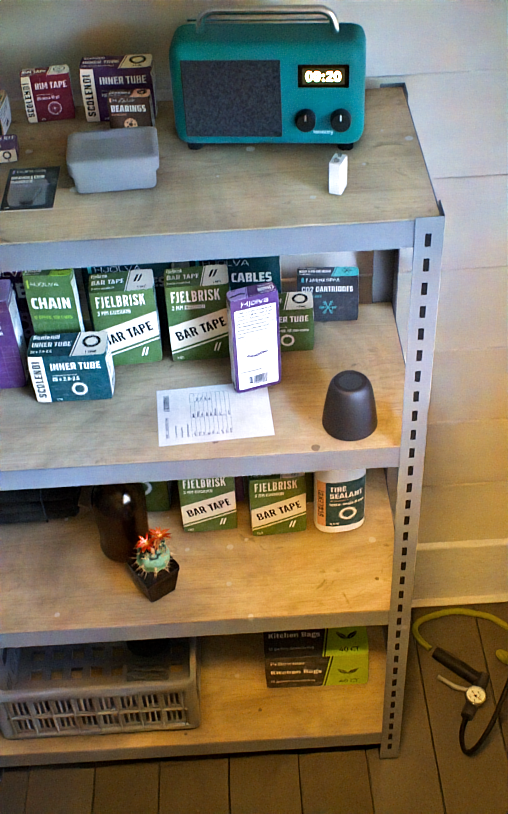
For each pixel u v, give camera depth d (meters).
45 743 2.192
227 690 2.264
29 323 1.800
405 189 1.420
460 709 2.322
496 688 2.356
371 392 1.626
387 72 1.666
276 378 1.743
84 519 2.092
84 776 2.246
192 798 2.201
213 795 2.203
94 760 2.203
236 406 1.719
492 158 1.774
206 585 1.965
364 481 1.971
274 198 1.418
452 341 2.030
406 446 1.635
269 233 1.373
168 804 2.193
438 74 1.672
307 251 1.394
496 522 2.381
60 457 1.652
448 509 2.345
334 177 1.400
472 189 1.811
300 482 1.958
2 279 1.697
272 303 1.641
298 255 1.885
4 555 2.035
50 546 2.047
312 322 1.771
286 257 1.887
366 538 2.029
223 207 1.407
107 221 1.394
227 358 1.805
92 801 2.207
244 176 1.460
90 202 1.429
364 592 1.939
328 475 1.939
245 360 1.696
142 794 2.212
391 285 1.878
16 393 1.763
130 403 1.734
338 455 1.645
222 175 1.464
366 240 1.386
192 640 2.154
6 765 2.201
